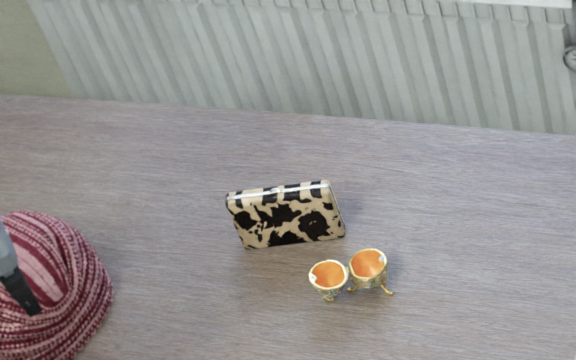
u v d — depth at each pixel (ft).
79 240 6.134
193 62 8.017
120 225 6.557
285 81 7.939
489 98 7.657
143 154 6.771
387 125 6.597
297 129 6.682
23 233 5.977
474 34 7.310
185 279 6.320
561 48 7.192
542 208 6.187
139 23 7.849
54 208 6.688
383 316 6.029
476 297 5.998
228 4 7.580
